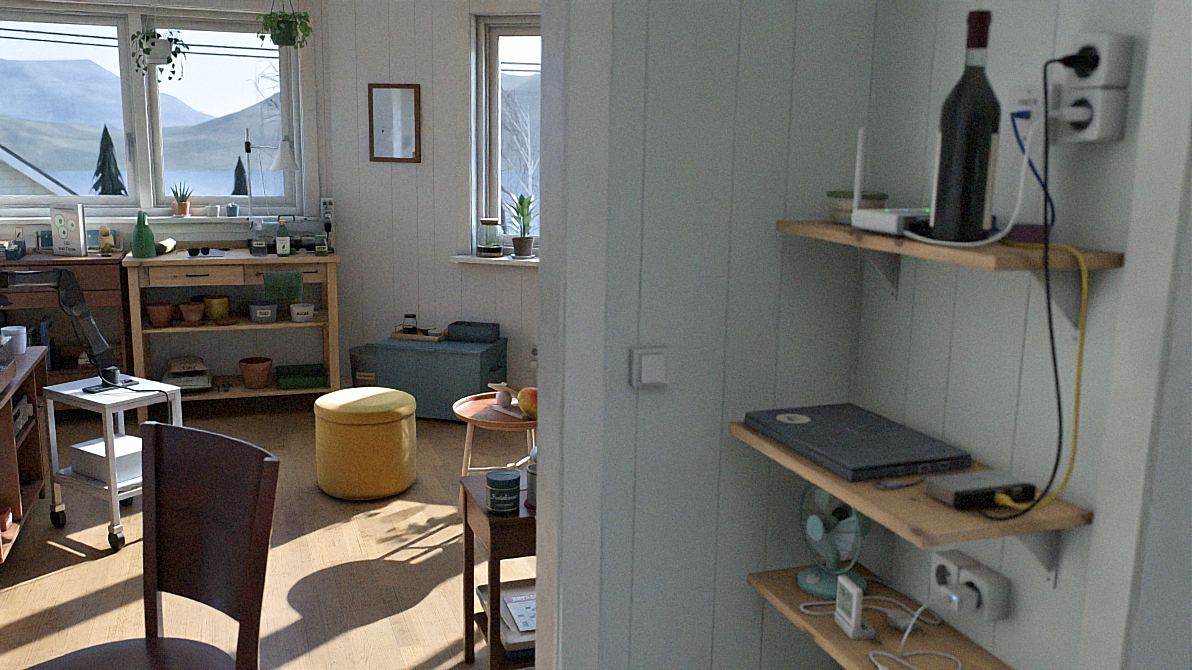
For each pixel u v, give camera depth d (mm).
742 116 1658
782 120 1683
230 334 5695
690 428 1734
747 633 1853
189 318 5185
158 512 2112
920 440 1552
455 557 3644
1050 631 1413
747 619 1848
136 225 5129
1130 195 1254
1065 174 1350
